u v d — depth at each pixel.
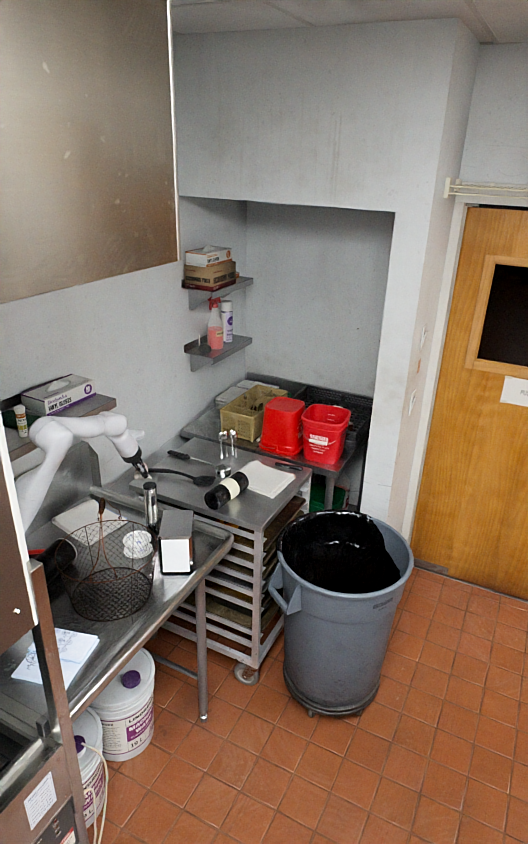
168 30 1.035
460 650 2.933
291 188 2.419
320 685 2.380
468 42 2.152
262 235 3.344
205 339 3.223
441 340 2.887
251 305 3.555
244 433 3.016
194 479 2.529
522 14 1.855
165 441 3.086
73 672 1.669
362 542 2.591
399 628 3.054
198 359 3.103
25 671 1.668
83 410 2.097
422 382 2.912
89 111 0.913
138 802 2.200
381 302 3.176
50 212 0.887
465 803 2.236
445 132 2.134
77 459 2.425
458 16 1.924
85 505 2.414
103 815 2.083
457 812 2.206
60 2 0.822
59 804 1.525
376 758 2.392
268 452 2.923
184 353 3.065
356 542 2.603
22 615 1.246
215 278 2.848
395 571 2.442
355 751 2.417
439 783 2.304
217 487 2.339
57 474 2.336
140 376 2.761
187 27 2.249
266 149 2.404
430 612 3.171
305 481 2.608
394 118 2.141
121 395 2.662
